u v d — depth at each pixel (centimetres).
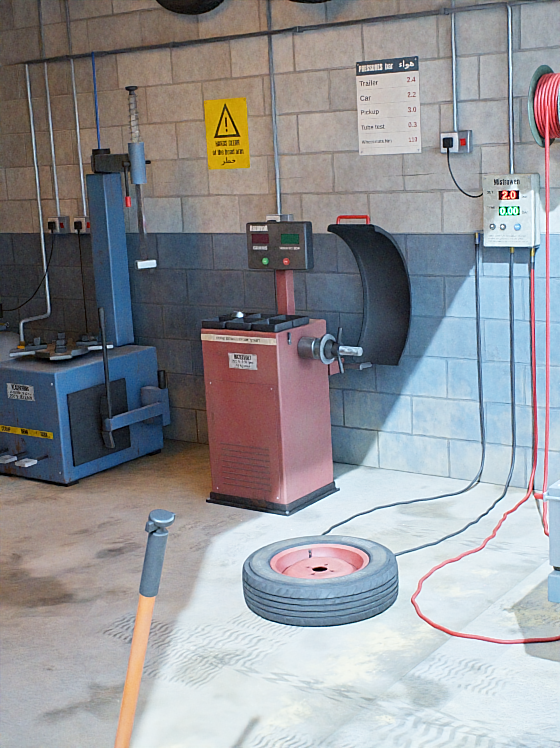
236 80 595.1
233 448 534.9
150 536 199.2
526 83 505.1
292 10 567.5
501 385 539.9
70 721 344.9
